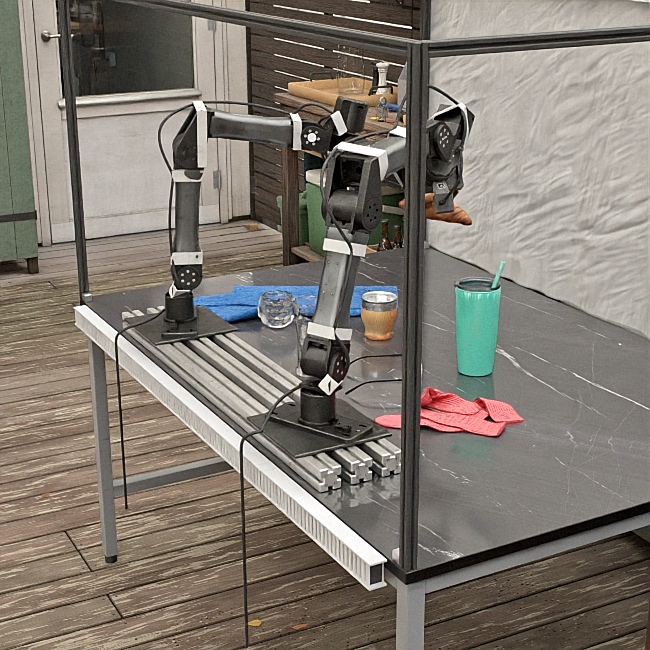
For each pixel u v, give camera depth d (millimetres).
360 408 2341
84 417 4123
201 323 2674
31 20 5809
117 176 6234
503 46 1595
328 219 2102
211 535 3346
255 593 3065
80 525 3405
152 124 6241
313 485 2024
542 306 2918
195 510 3484
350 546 1848
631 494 1996
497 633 2891
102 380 3049
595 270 2818
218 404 2339
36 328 4979
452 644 2850
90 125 6095
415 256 1621
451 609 2989
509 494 1999
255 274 3183
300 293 2971
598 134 2738
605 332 2741
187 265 2607
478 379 2478
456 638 2873
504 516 1928
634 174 2669
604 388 2428
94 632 2906
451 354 2615
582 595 3046
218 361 2470
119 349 2691
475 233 3232
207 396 2383
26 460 3805
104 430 3090
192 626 2927
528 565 3184
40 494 3589
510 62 2978
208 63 6272
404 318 1659
